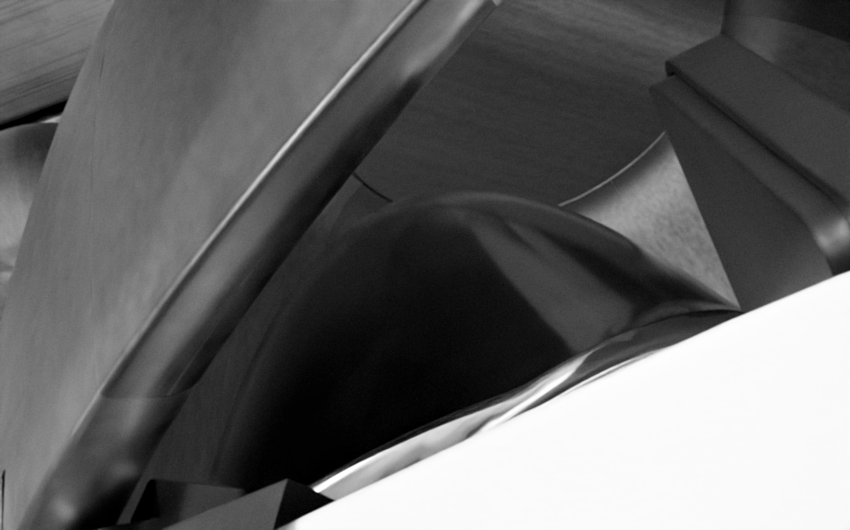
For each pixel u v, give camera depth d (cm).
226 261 10.7
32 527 11.5
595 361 10.0
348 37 10.5
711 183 9.9
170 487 12.8
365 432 11.6
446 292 12.6
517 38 33.2
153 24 14.6
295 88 10.6
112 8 18.5
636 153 36.8
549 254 12.7
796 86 8.8
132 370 10.9
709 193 10.2
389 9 10.3
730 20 34.8
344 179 11.3
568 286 11.9
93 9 40.9
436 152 34.7
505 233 13.5
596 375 9.9
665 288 12.0
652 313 11.3
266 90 11.0
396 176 34.8
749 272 10.2
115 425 11.2
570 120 35.4
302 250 33.6
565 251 12.8
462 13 10.7
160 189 11.7
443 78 33.3
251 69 11.5
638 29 34.2
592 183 37.0
